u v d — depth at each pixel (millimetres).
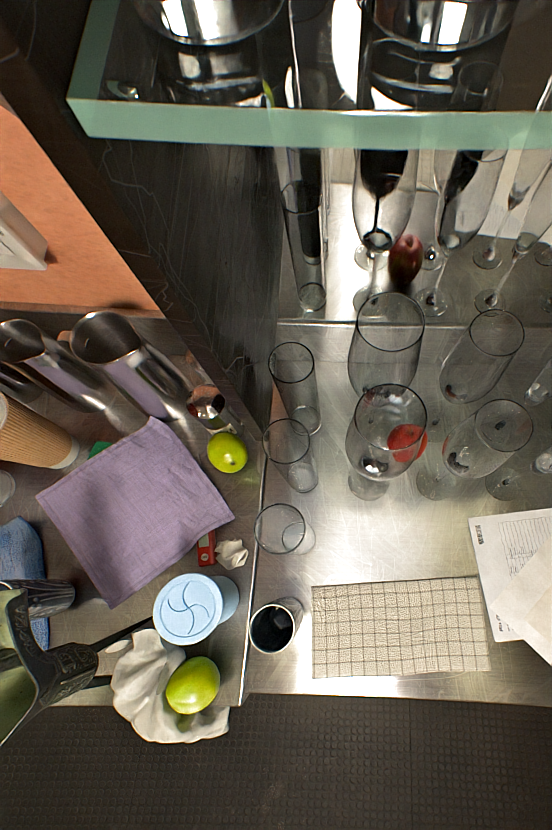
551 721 1200
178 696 347
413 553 444
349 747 1182
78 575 440
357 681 409
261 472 471
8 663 260
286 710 1209
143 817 1144
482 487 465
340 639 416
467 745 1183
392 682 408
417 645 414
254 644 331
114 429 487
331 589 430
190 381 505
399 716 1203
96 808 1151
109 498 459
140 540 448
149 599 432
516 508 457
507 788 1155
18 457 408
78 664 318
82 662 324
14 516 458
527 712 1206
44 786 1167
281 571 439
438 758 1174
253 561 443
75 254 368
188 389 476
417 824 1134
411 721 1199
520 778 1162
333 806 1145
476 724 1197
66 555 446
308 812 1142
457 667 407
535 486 465
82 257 371
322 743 1185
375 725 1197
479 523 452
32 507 461
